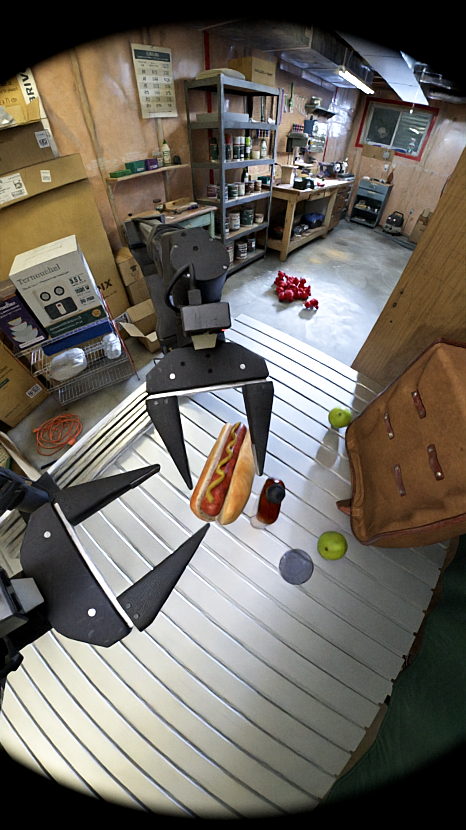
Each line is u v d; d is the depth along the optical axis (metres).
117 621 0.153
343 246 3.354
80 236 1.260
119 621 0.154
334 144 3.047
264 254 2.892
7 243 0.966
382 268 2.990
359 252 3.259
